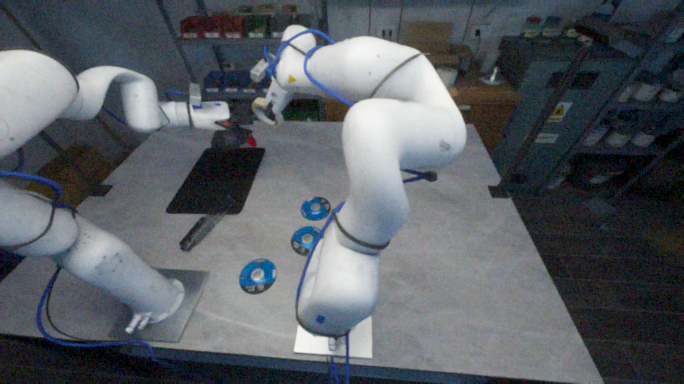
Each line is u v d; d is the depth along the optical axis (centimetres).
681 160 175.8
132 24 180.8
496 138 162.1
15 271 82.7
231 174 111.4
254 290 75.5
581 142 173.1
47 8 178.0
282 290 75.9
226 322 70.3
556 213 197.5
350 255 35.6
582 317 146.5
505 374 60.6
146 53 194.8
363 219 31.8
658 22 153.8
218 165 115.8
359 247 35.8
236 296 75.1
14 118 34.4
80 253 49.2
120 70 56.8
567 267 167.3
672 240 178.7
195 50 190.4
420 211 94.8
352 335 65.9
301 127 135.8
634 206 200.0
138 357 139.1
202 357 117.8
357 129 26.7
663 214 194.0
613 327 142.6
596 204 201.5
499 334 66.4
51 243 44.0
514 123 165.5
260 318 70.7
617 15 156.4
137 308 64.5
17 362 139.1
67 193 181.7
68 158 93.3
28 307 74.6
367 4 162.1
